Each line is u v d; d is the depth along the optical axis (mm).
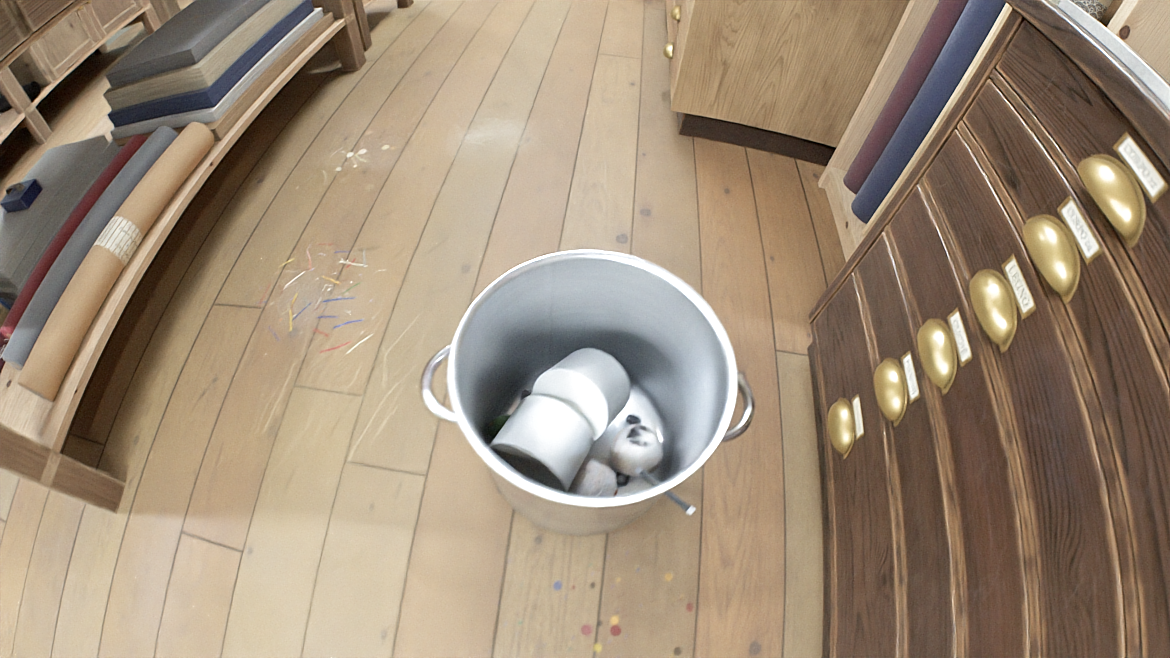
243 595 685
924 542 477
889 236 621
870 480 619
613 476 766
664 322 696
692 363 685
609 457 832
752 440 870
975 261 435
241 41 877
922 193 536
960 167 451
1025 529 330
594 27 1594
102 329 661
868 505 613
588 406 732
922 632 439
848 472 683
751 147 1266
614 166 1184
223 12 842
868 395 655
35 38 338
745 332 976
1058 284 303
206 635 643
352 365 892
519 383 867
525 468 687
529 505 626
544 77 1383
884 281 632
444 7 1668
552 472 658
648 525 793
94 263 638
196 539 716
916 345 547
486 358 690
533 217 1084
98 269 644
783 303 1018
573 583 745
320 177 1133
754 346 962
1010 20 315
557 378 736
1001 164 380
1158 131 173
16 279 617
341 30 1250
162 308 931
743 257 1070
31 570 620
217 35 811
